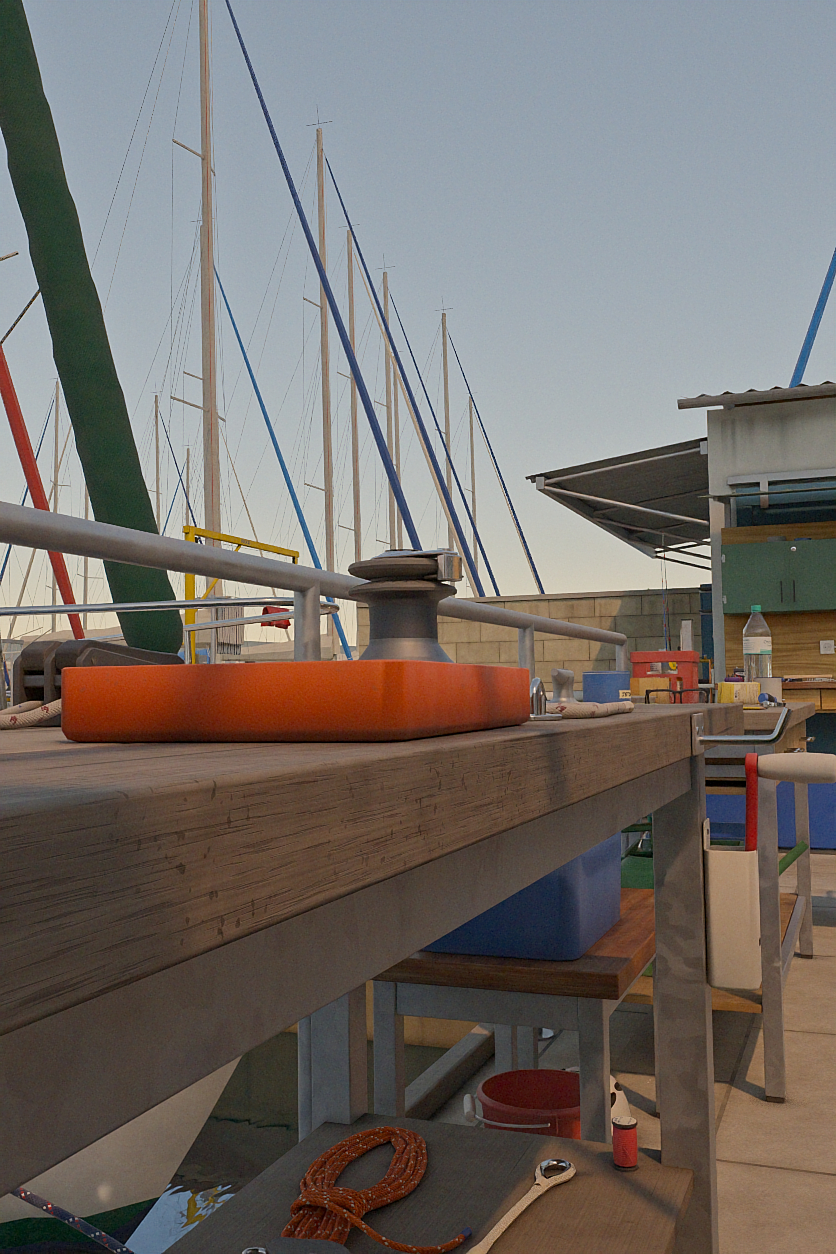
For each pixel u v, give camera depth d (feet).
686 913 4.781
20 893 0.764
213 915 0.986
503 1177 4.672
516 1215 4.285
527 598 43.642
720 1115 7.859
